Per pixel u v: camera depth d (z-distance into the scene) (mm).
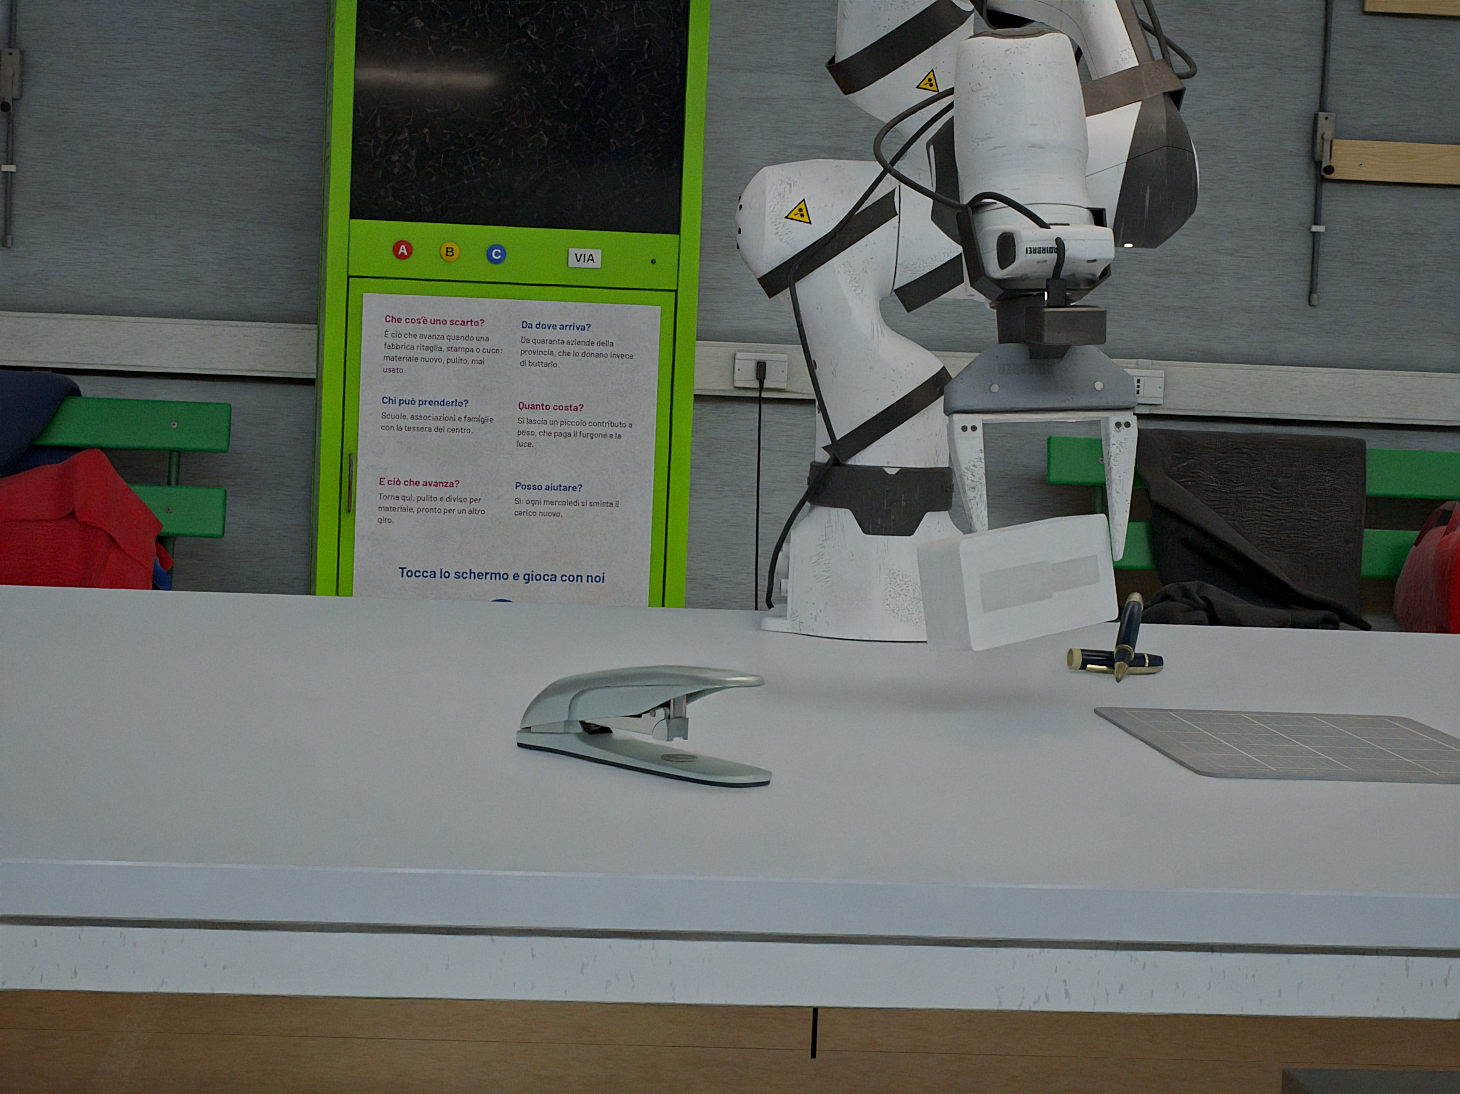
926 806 1658
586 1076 4340
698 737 1890
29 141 6947
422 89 6584
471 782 1673
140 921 1408
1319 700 2229
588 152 6656
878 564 2509
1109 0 2178
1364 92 7148
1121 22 2169
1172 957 1457
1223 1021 4865
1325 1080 2432
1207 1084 4450
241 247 6998
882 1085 4362
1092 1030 4763
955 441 2007
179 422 6661
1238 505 6883
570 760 1770
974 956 1448
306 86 6981
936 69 2470
